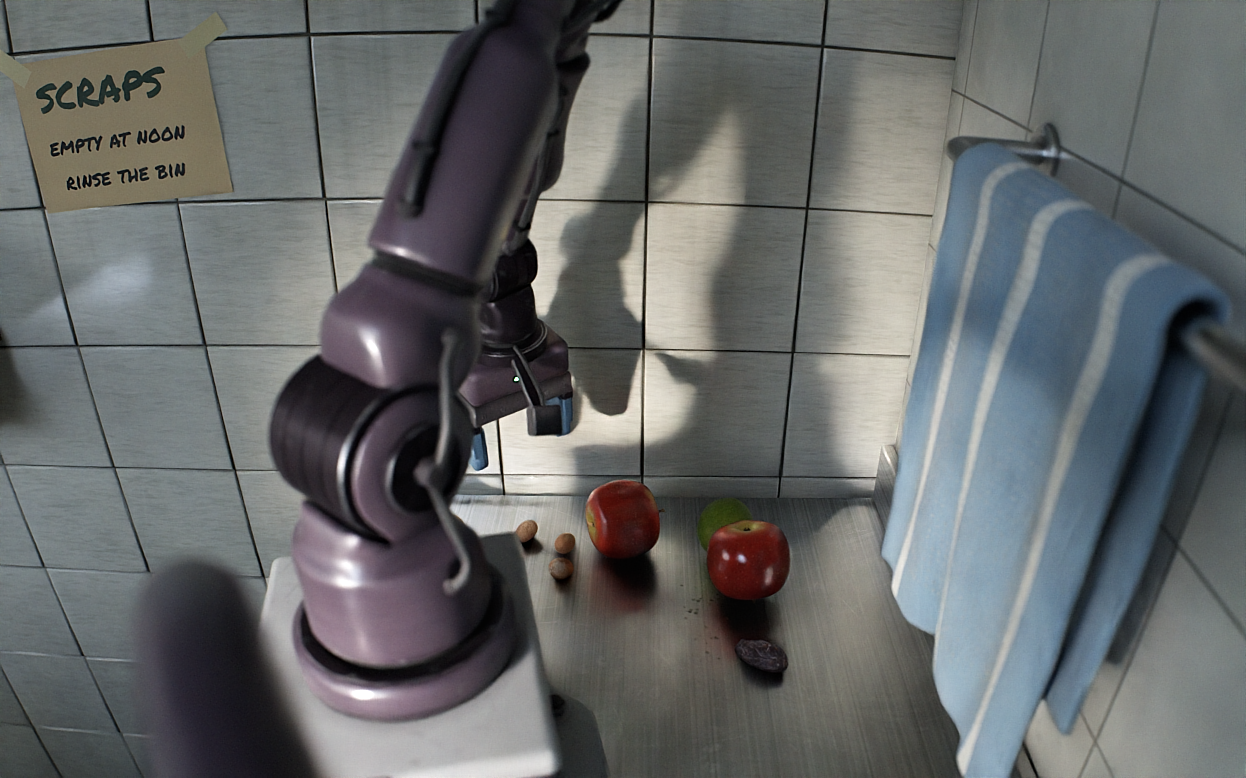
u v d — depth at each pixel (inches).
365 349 15.47
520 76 16.10
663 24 29.08
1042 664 16.05
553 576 32.51
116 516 36.47
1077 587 14.97
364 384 15.83
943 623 20.82
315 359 16.56
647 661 29.53
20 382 32.69
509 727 17.94
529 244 26.92
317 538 16.65
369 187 30.75
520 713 18.31
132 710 42.58
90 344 32.31
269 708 4.99
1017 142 22.76
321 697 17.76
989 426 17.92
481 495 37.25
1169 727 16.89
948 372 21.20
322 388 15.91
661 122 30.79
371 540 16.50
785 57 30.05
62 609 38.91
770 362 36.02
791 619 31.93
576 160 31.16
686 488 38.67
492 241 16.55
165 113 28.29
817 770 25.98
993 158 19.12
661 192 32.08
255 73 28.17
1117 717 19.00
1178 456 13.37
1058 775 21.72
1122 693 18.85
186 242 30.83
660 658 29.70
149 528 36.98
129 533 36.99
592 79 29.78
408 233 15.56
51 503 35.76
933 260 33.00
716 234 33.10
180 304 32.02
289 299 32.49
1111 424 13.59
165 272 31.30
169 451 35.15
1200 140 16.06
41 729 42.88
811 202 32.82
